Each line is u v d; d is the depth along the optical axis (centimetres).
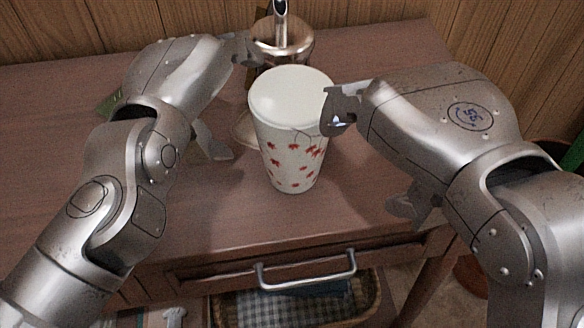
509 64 87.5
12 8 61.6
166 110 32.0
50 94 63.1
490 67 87.2
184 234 49.6
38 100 62.4
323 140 44.9
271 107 42.0
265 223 50.3
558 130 109.0
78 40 67.2
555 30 82.4
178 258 48.0
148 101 31.8
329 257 59.3
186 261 48.4
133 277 54.1
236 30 70.5
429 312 124.2
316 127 41.8
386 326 102.8
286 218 50.7
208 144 39.6
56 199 52.5
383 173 54.4
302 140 42.7
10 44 65.8
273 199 52.2
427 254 63.8
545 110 101.6
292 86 43.5
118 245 27.6
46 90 63.6
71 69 66.2
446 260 68.3
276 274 60.3
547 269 19.0
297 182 49.9
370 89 26.9
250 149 56.8
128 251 28.5
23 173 54.8
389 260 63.2
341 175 54.2
